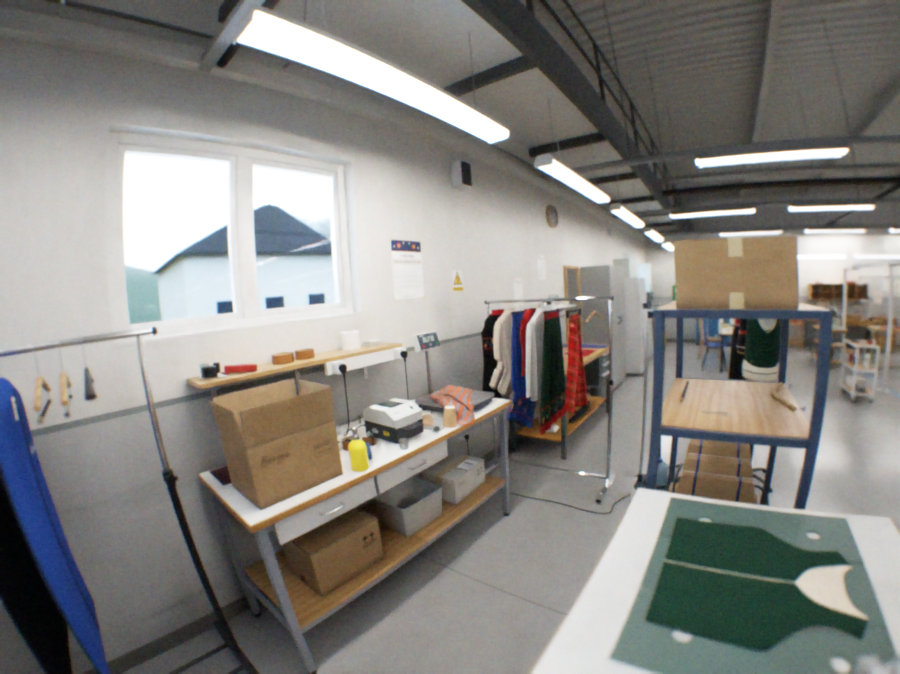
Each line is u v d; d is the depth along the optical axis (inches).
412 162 104.75
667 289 384.57
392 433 74.20
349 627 63.84
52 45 33.14
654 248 385.89
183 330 61.62
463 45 83.51
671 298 383.40
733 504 41.30
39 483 31.09
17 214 34.96
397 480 68.64
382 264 97.90
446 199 117.85
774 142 109.68
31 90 32.72
